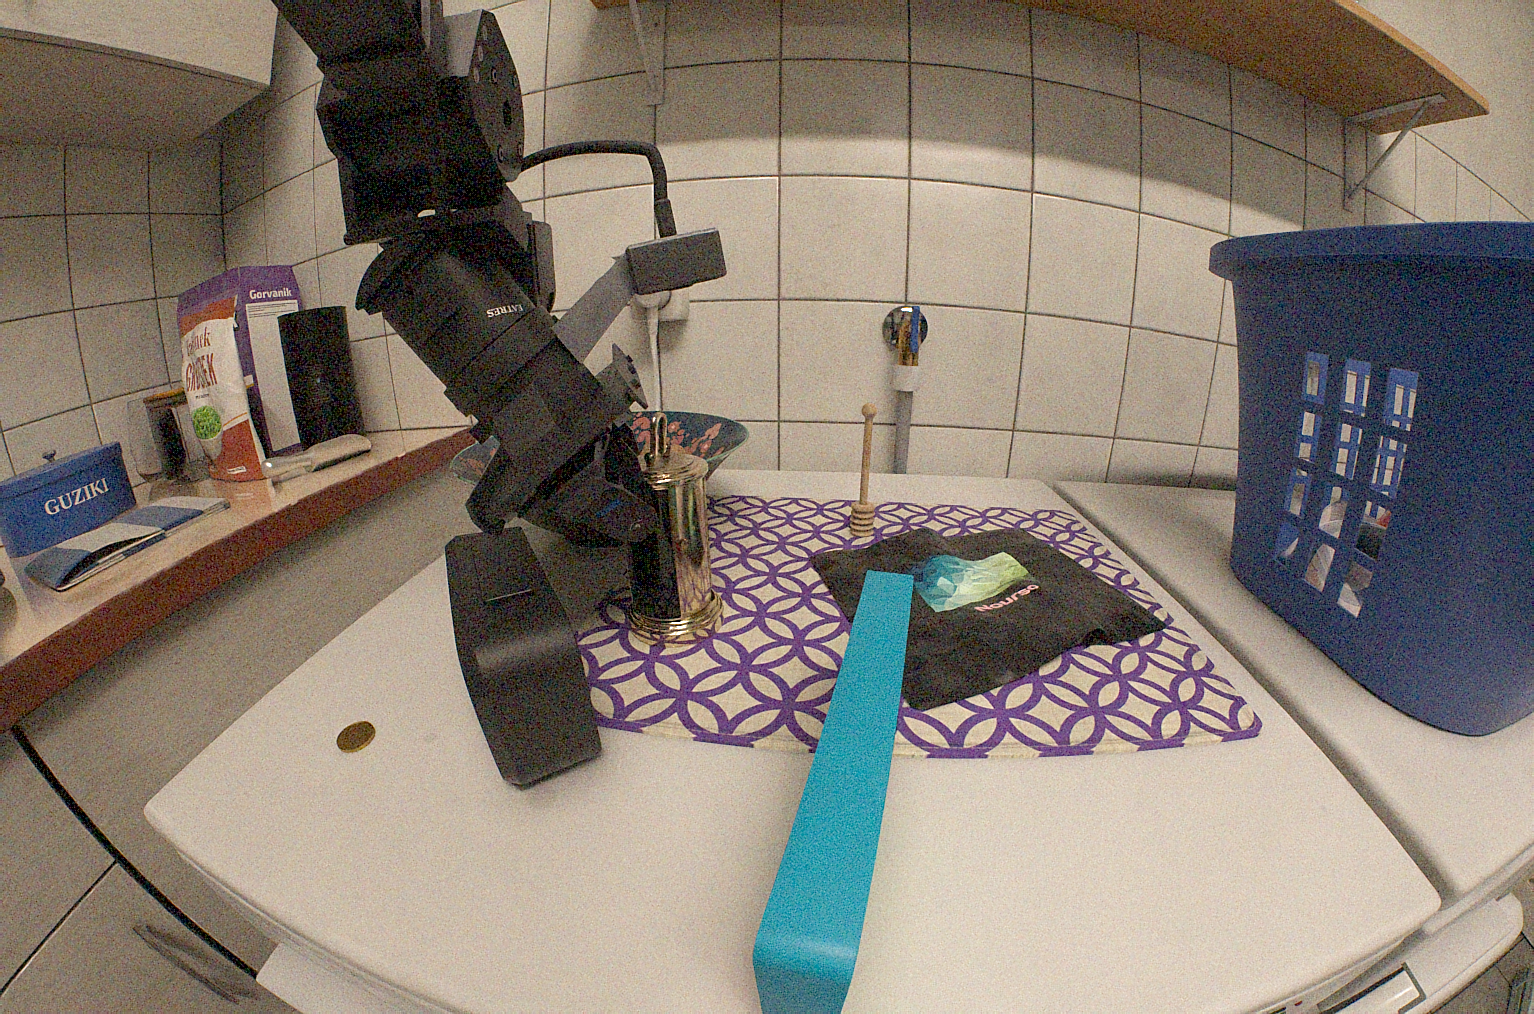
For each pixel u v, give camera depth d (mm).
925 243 527
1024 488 547
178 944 158
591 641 275
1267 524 292
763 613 308
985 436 611
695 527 266
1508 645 113
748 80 461
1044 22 402
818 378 597
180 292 462
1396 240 134
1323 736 181
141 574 208
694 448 475
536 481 189
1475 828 93
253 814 130
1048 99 443
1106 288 526
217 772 141
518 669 157
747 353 590
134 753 179
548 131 487
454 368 184
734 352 590
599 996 106
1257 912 109
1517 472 101
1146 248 500
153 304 417
